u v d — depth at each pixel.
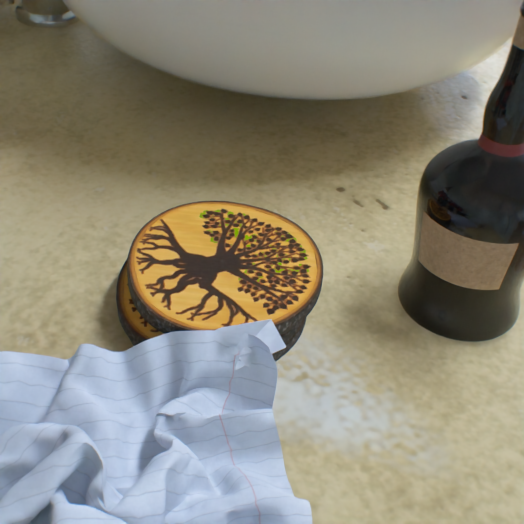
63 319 0.363
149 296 0.333
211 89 0.550
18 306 0.368
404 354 0.360
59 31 0.610
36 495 0.252
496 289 0.348
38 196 0.438
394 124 0.528
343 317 0.377
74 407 0.298
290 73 0.424
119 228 0.420
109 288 0.382
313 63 0.415
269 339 0.321
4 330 0.355
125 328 0.345
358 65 0.419
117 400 0.318
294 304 0.335
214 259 0.355
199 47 0.418
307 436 0.320
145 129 0.502
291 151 0.492
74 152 0.475
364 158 0.492
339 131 0.516
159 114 0.518
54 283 0.382
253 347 0.317
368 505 0.296
